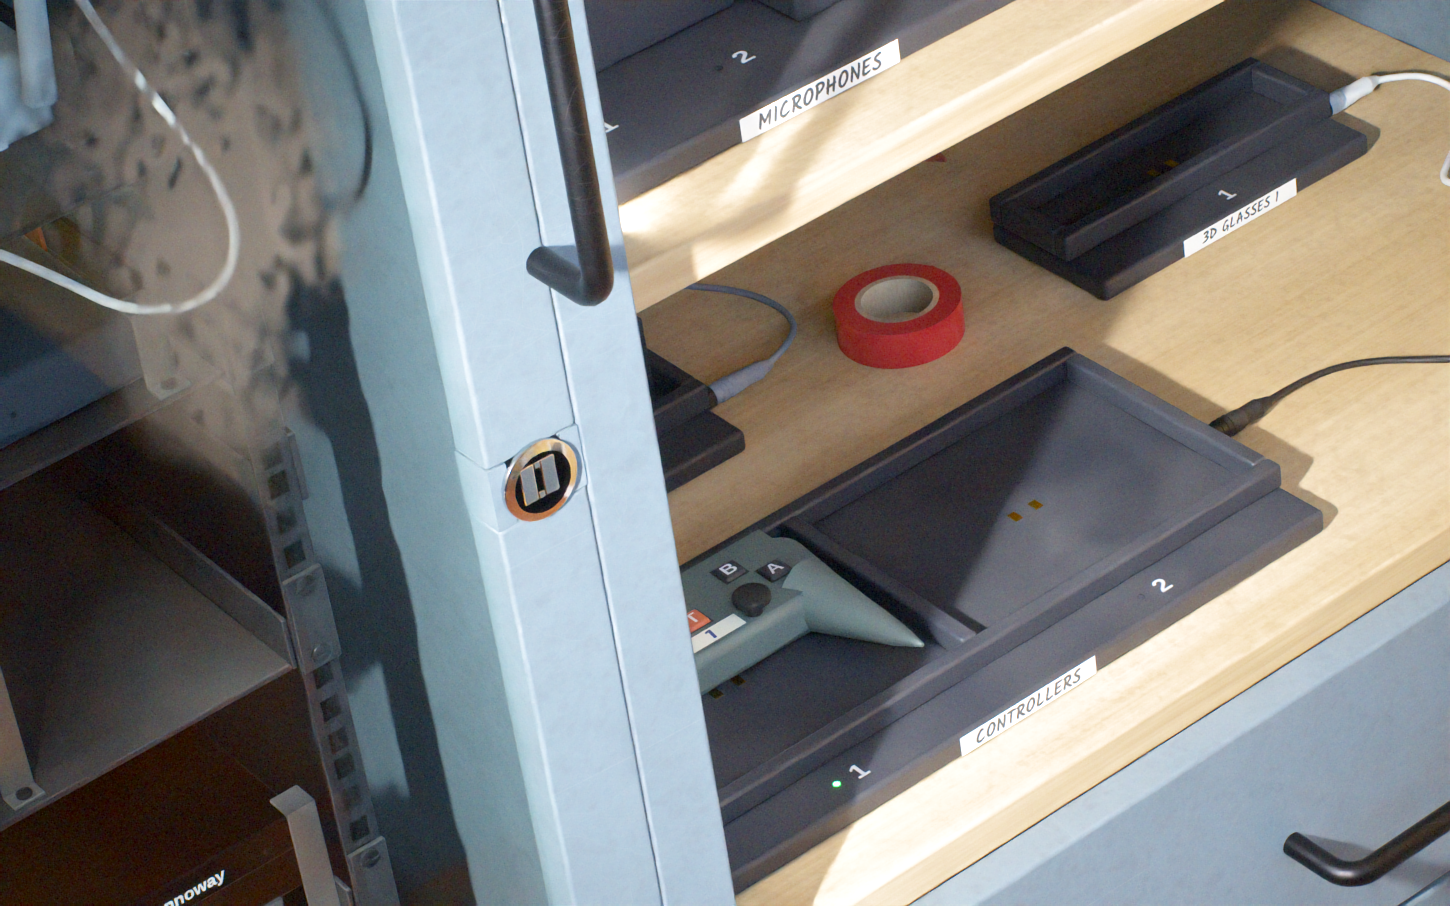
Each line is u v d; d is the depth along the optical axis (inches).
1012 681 66.90
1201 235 77.45
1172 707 66.83
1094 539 69.80
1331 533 69.84
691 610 67.97
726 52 59.44
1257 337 75.00
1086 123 82.04
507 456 54.30
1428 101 80.98
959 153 81.74
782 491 73.00
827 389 75.47
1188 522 69.12
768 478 73.39
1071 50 59.46
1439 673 69.63
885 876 64.10
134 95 48.66
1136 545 68.71
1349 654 68.10
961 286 77.73
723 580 68.53
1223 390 73.75
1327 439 72.09
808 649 68.35
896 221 79.95
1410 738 69.86
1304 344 74.61
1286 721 67.45
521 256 53.07
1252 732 66.99
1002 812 65.16
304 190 50.80
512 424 54.13
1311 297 75.84
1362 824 69.98
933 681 66.62
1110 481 71.12
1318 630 68.48
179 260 50.02
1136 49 84.19
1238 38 84.01
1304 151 79.14
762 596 67.38
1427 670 69.38
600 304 54.26
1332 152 79.02
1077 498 70.84
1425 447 71.51
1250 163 79.07
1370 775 69.56
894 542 70.50
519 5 51.40
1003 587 69.03
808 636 68.64
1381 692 68.80
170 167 49.40
